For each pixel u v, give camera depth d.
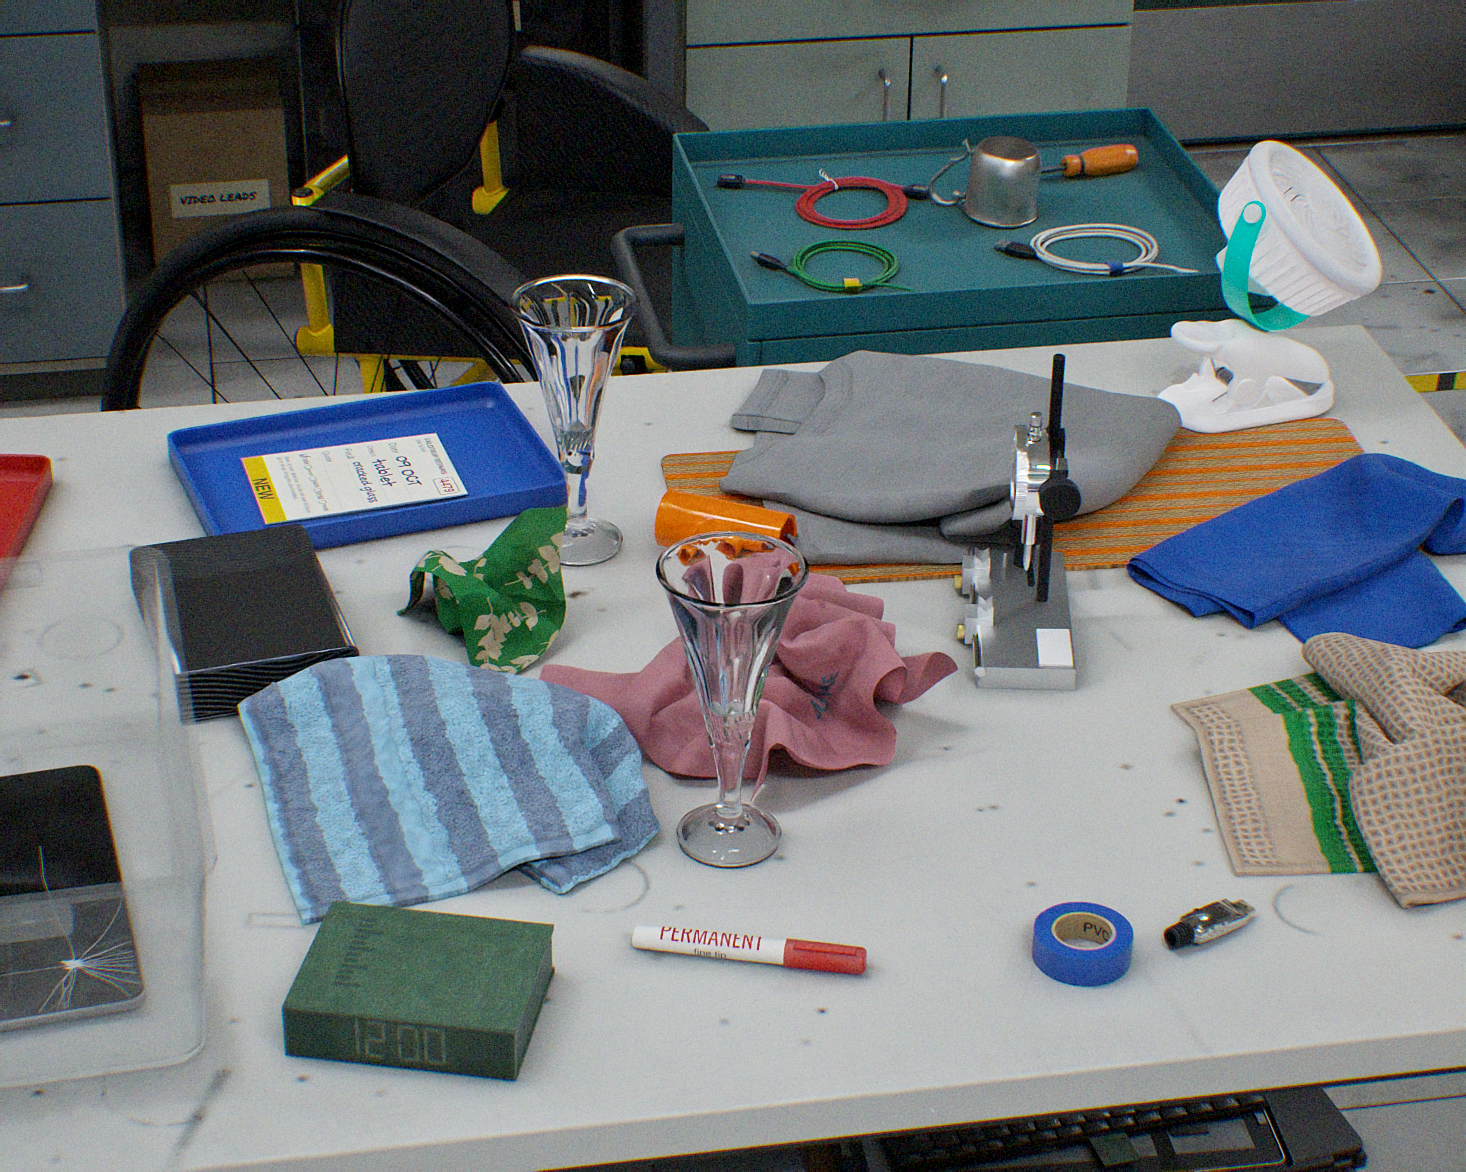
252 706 1.975
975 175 2.753
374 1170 1.646
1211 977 1.779
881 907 1.834
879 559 2.180
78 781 1.917
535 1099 1.675
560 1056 1.708
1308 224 2.329
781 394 2.407
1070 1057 1.714
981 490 2.161
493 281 3.139
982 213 2.760
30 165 3.996
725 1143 1.683
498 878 1.854
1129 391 2.441
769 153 2.888
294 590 2.072
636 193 3.577
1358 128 5.082
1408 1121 2.922
